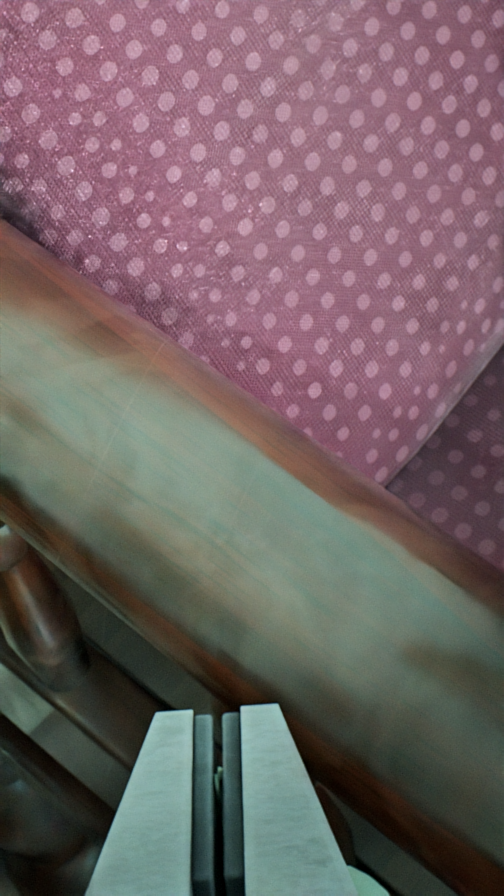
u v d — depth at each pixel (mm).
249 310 644
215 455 517
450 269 676
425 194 665
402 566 492
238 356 646
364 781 481
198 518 510
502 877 461
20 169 607
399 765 474
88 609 792
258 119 632
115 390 533
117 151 615
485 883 464
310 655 488
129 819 229
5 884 1140
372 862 714
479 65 665
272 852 220
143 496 517
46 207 612
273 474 512
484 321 690
